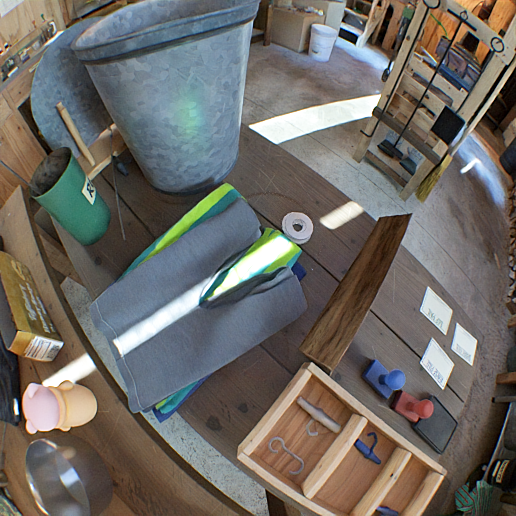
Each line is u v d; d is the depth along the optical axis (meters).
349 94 1.878
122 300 0.333
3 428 0.209
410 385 0.365
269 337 0.381
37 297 0.309
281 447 0.313
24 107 0.990
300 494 0.254
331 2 1.744
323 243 0.448
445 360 0.383
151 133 0.298
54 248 0.574
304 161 1.473
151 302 0.356
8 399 0.230
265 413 0.338
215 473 0.839
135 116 0.265
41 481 0.164
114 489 0.235
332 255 0.441
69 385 0.236
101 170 0.471
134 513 0.224
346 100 1.826
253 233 0.406
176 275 0.374
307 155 1.496
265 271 0.396
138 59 0.184
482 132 2.253
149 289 0.352
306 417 0.332
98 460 0.235
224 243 0.405
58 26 0.768
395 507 0.270
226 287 0.388
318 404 0.341
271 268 0.396
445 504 0.752
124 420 0.283
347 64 2.176
